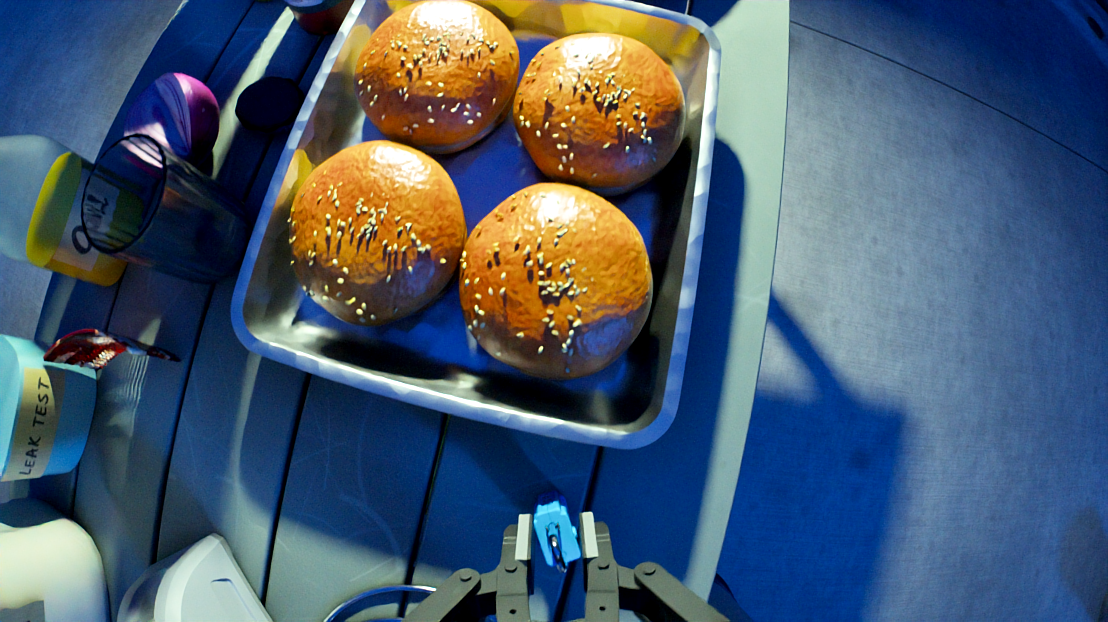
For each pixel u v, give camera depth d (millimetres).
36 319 742
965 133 1143
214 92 309
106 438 225
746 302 301
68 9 1006
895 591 773
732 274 305
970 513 833
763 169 330
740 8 374
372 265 233
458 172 305
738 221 316
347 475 246
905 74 1175
